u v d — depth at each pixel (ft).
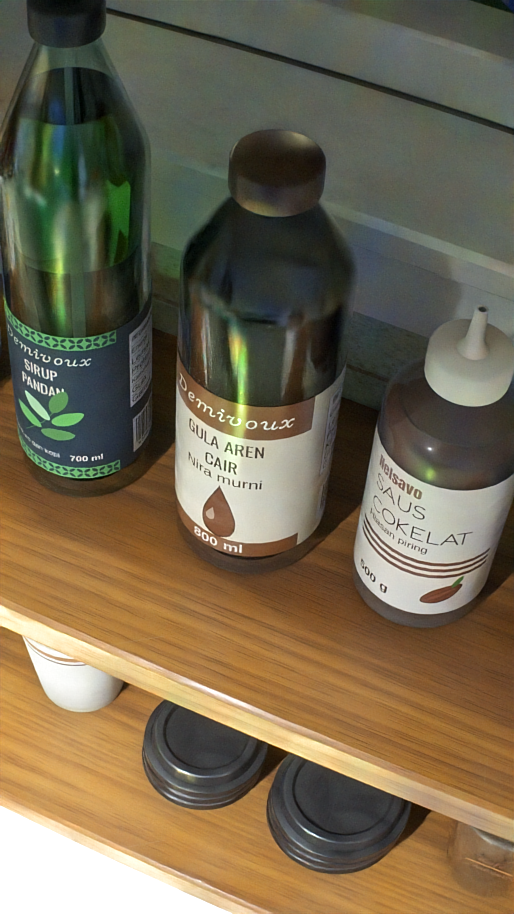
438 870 2.987
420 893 2.951
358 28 2.462
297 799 2.959
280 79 2.538
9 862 4.710
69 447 2.399
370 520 2.254
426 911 2.923
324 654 2.338
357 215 2.304
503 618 2.400
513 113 2.452
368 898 2.939
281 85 2.526
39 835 4.785
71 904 4.625
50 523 2.480
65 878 4.686
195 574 2.428
